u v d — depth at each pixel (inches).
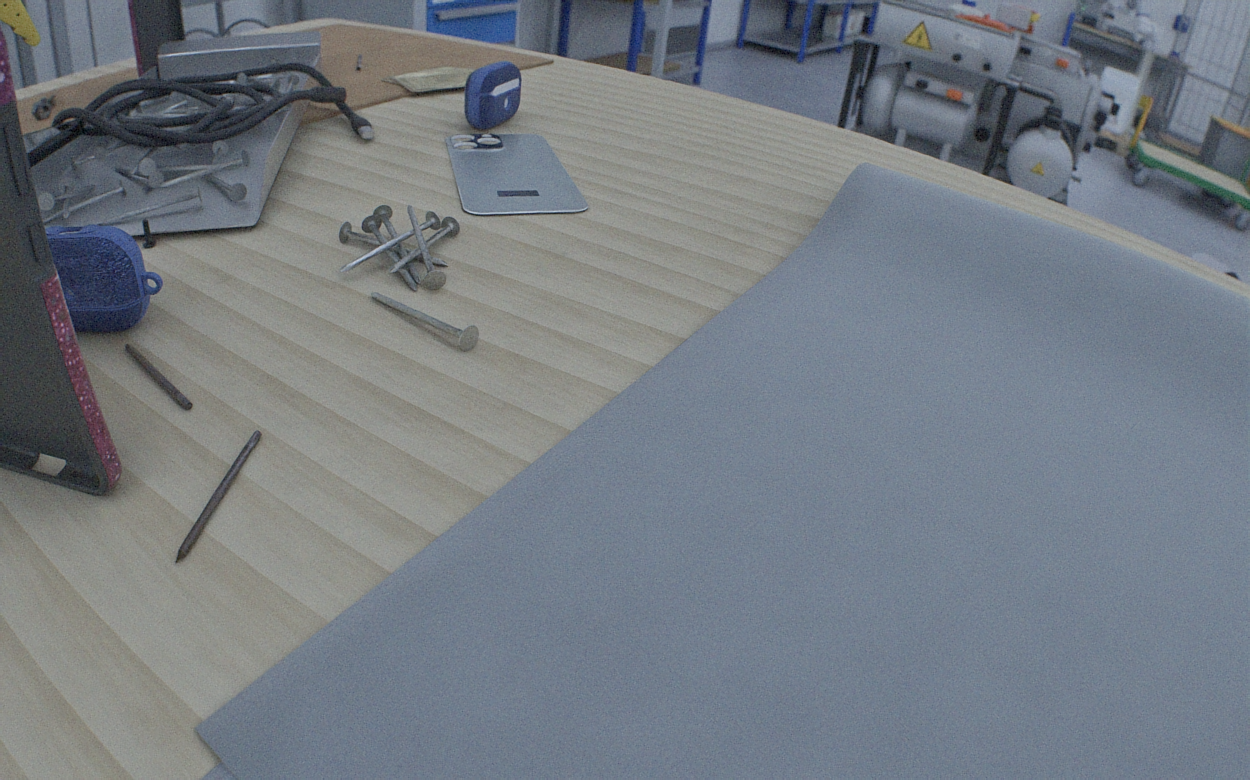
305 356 11.44
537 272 14.45
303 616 7.53
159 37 24.34
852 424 11.22
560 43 156.32
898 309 14.48
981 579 8.76
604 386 11.58
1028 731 6.91
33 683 6.13
